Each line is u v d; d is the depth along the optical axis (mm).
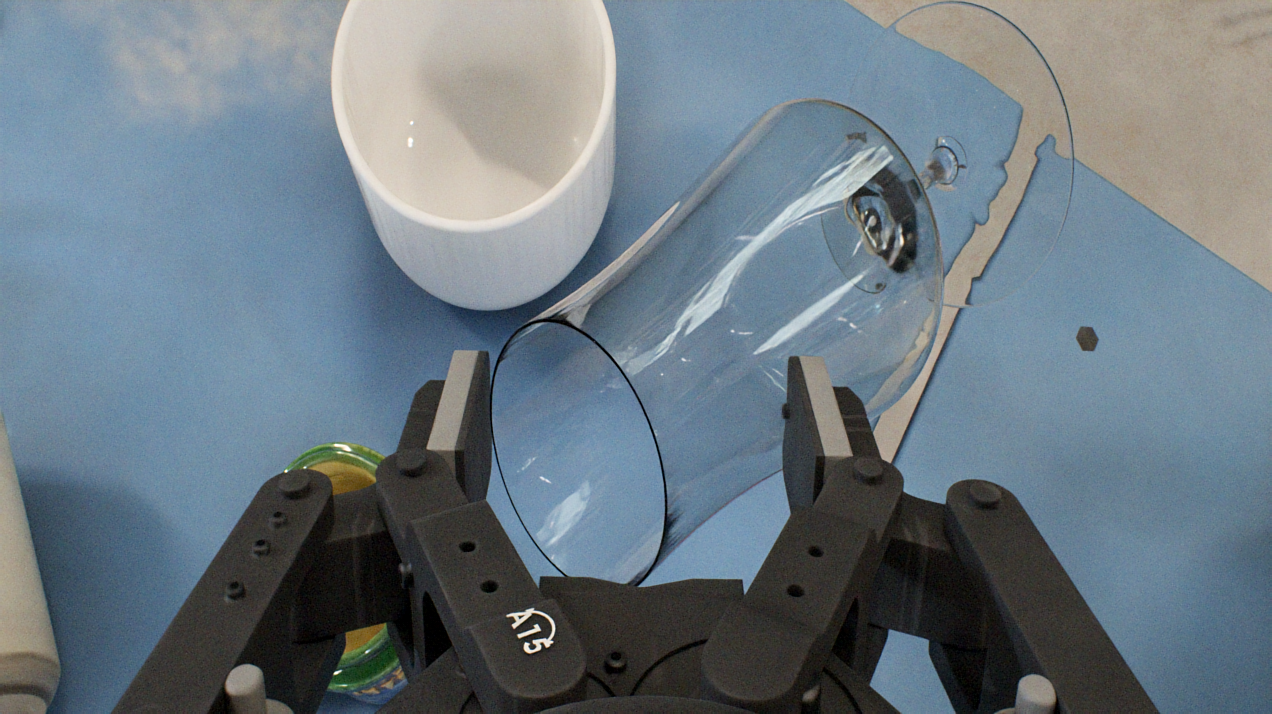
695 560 434
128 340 453
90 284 459
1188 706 423
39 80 484
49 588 425
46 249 463
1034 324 464
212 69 488
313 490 180
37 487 435
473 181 468
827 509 178
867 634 187
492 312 460
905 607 185
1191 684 425
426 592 162
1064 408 455
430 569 156
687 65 494
